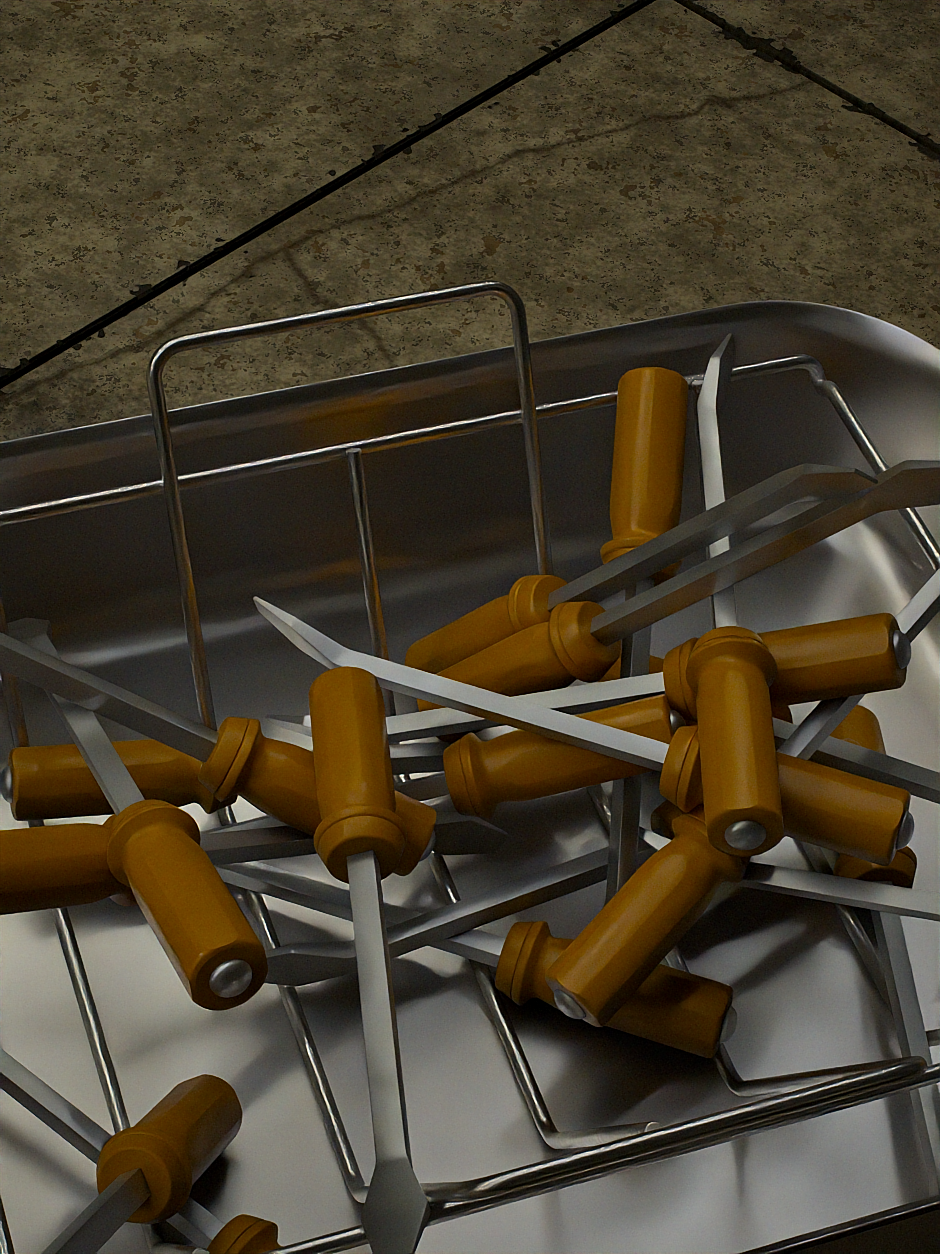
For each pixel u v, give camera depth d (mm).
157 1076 749
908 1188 740
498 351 838
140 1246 713
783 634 745
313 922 789
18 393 941
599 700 768
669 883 725
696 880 726
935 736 855
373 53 1094
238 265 996
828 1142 748
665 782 728
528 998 764
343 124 1060
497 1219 725
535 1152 740
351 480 797
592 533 903
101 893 696
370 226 1017
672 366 864
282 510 851
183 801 786
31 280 983
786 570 902
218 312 977
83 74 1072
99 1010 763
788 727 792
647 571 770
